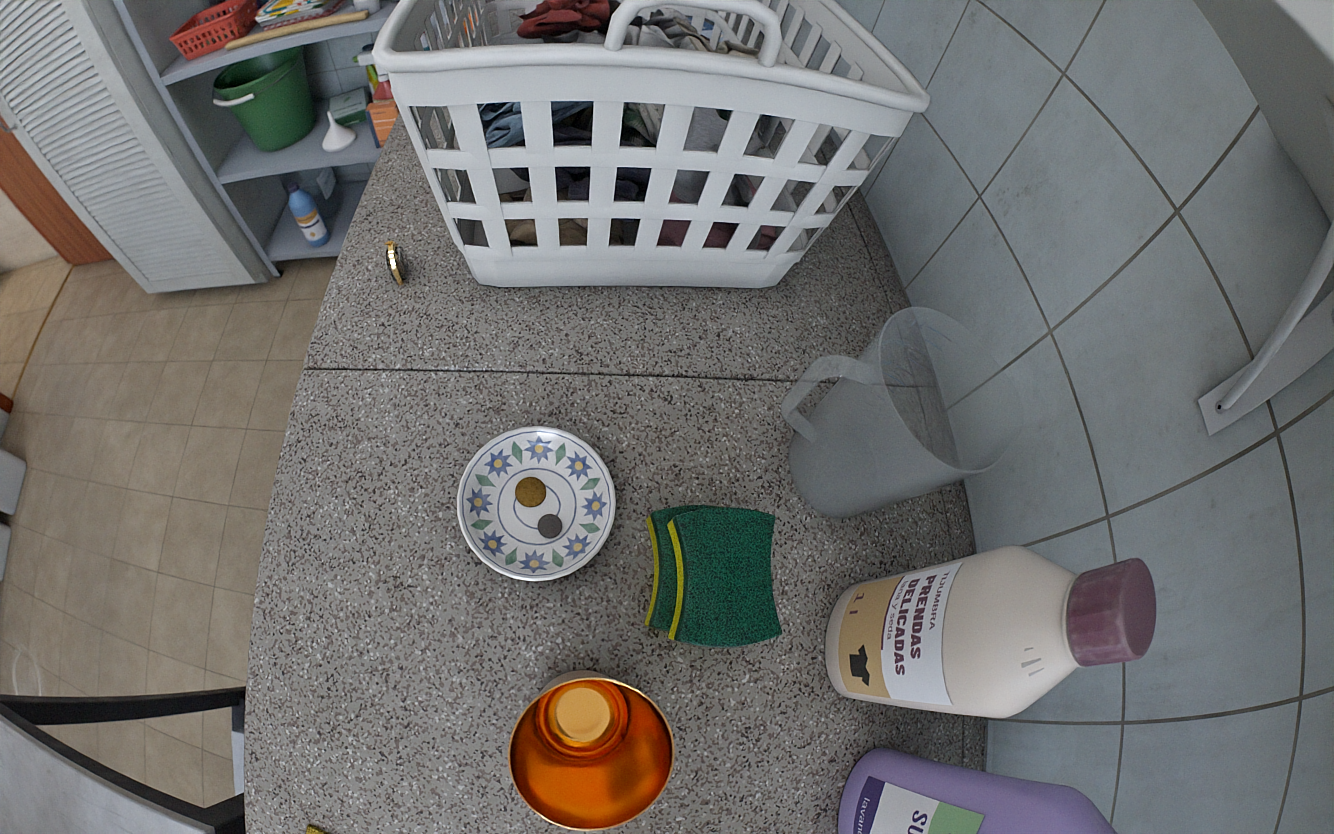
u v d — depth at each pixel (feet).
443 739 0.915
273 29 2.620
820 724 0.916
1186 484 0.411
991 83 0.874
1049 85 0.663
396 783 0.860
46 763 0.682
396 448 1.216
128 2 1.998
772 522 0.965
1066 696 0.615
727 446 1.229
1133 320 0.565
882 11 1.280
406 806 0.836
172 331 4.908
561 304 1.415
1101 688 0.518
